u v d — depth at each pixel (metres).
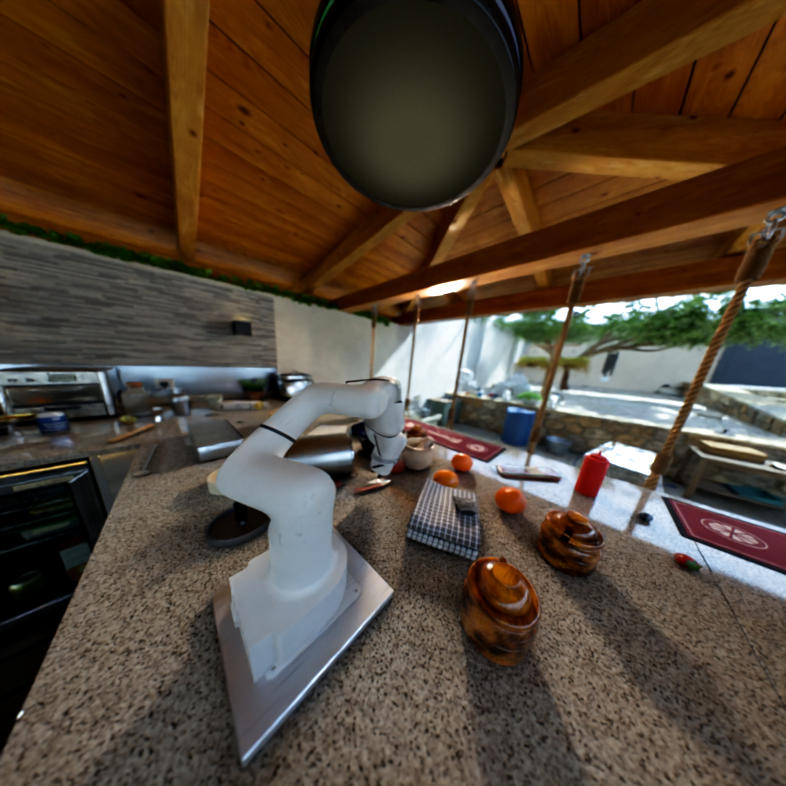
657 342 4.025
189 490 0.555
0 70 0.634
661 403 3.854
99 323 1.152
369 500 0.554
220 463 0.699
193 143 0.735
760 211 0.597
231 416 1.222
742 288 0.634
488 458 0.841
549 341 5.232
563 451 2.612
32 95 0.690
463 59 0.390
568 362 3.424
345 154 0.584
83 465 0.745
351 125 0.509
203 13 0.478
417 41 0.371
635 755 0.204
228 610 0.291
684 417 0.740
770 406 2.612
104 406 1.056
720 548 0.457
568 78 0.599
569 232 0.846
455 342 3.861
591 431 2.615
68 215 1.175
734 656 0.281
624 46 0.524
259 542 0.413
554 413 2.859
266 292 1.673
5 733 0.573
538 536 0.436
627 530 0.498
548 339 5.222
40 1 0.523
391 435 0.506
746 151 0.707
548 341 5.228
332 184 1.033
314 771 0.188
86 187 1.013
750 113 0.674
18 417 0.855
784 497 1.733
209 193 1.063
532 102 0.660
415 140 0.532
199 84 0.591
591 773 0.194
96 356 1.171
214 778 0.182
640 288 1.313
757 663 0.275
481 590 0.274
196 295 1.387
